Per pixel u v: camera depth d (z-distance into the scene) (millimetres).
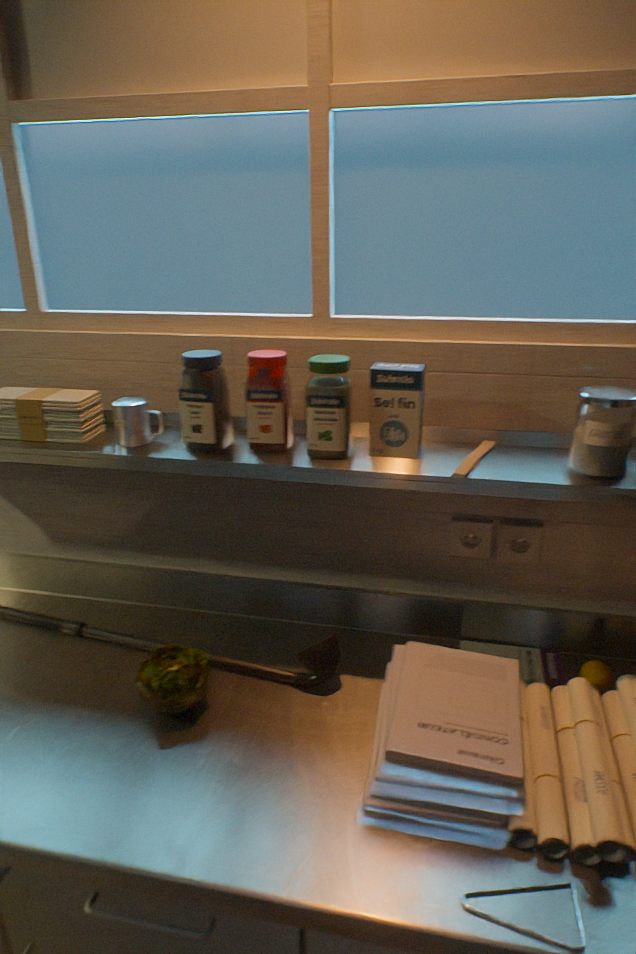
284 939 1040
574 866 1007
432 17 1181
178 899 1011
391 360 1362
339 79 1246
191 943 1093
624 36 1132
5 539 1741
